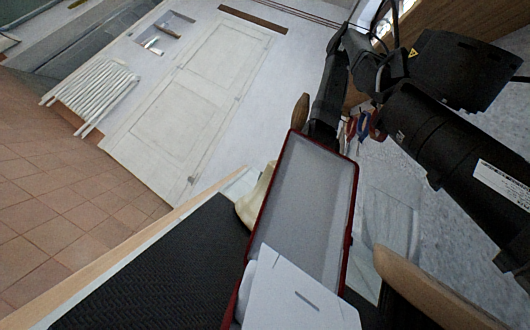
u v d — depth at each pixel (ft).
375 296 0.568
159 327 0.225
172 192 4.971
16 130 4.442
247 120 6.170
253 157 5.510
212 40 8.301
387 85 0.692
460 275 0.870
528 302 0.648
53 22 8.991
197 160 5.428
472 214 0.378
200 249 0.371
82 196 3.686
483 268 0.798
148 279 0.268
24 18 8.908
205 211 0.503
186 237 0.381
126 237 3.366
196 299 0.278
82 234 3.010
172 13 9.905
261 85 6.961
